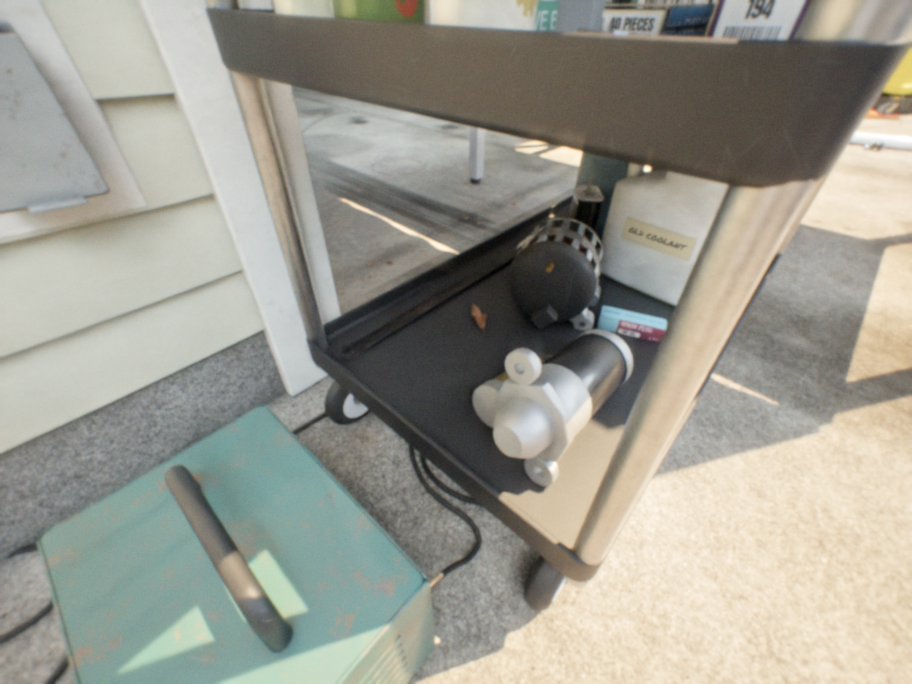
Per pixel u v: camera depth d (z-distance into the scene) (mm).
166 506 350
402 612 293
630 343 586
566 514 388
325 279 655
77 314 431
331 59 253
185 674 265
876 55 114
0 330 395
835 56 115
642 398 220
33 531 503
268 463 383
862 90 119
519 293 591
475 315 628
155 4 370
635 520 536
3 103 301
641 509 548
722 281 162
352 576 308
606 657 424
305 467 380
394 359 554
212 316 538
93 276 427
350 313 599
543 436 361
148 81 394
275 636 262
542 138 183
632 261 671
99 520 341
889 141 1910
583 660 421
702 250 167
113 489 551
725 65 129
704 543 514
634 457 240
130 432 534
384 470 590
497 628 441
